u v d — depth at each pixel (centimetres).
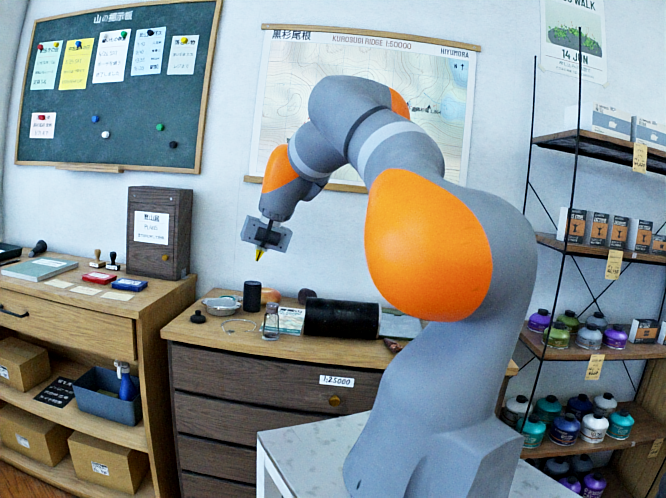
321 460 60.7
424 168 53.2
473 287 43.9
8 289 101.7
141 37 131.9
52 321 102.0
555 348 111.6
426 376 50.0
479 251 43.4
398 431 49.8
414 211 45.7
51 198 143.3
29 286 101.0
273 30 131.6
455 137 134.7
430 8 129.0
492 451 42.9
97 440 122.6
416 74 132.2
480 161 135.9
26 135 138.5
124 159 138.7
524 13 127.4
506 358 50.0
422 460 47.8
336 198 139.5
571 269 139.8
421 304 44.9
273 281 144.2
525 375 146.2
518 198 137.1
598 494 118.4
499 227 45.1
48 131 137.9
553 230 138.1
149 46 132.4
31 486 114.0
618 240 110.4
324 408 101.8
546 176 135.6
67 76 134.6
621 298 140.6
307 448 63.6
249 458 105.1
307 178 100.3
